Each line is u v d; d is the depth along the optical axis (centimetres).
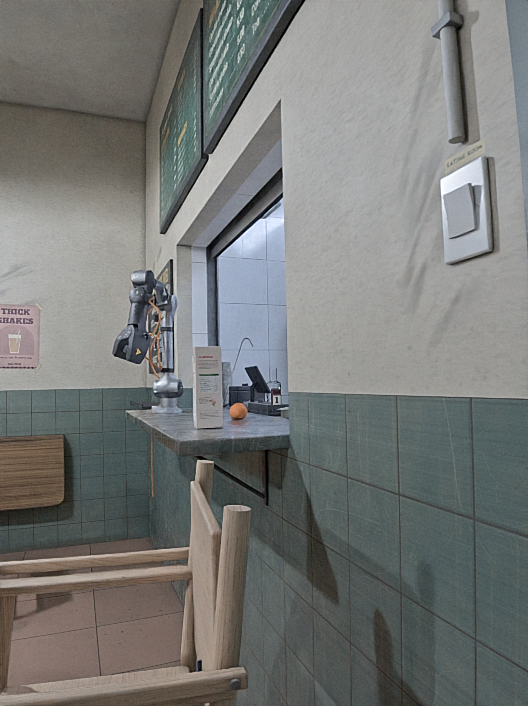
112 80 293.3
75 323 320.2
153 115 309.4
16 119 311.6
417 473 67.2
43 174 316.8
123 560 86.0
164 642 192.1
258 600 127.7
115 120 336.6
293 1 99.8
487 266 55.3
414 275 67.7
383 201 74.4
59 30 246.5
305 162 100.0
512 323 52.1
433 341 64.2
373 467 77.4
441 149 62.1
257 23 118.1
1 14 231.6
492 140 54.1
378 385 76.1
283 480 111.6
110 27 246.7
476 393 57.1
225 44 144.6
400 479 70.8
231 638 52.1
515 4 48.9
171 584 250.1
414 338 67.8
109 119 335.0
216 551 55.4
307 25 98.4
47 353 312.6
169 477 253.1
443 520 62.2
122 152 337.4
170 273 238.8
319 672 94.7
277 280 377.8
